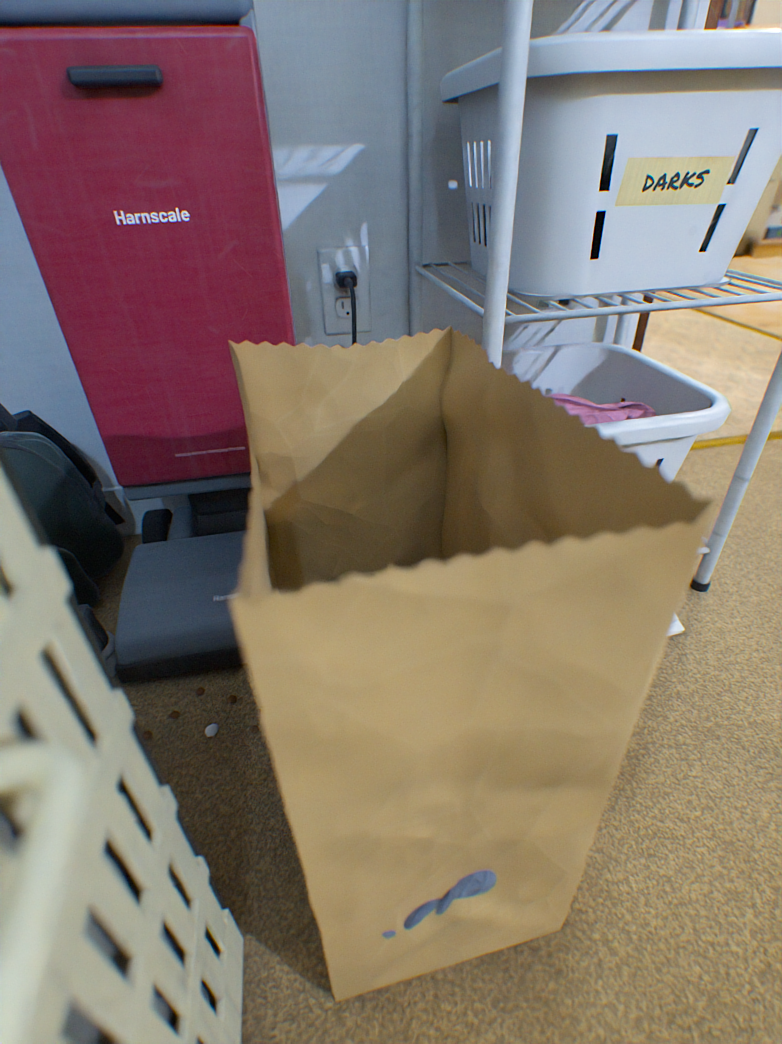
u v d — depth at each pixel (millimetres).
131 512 875
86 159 455
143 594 648
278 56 609
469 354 413
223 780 538
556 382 834
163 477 628
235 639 627
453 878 353
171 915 268
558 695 253
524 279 530
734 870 455
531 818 320
